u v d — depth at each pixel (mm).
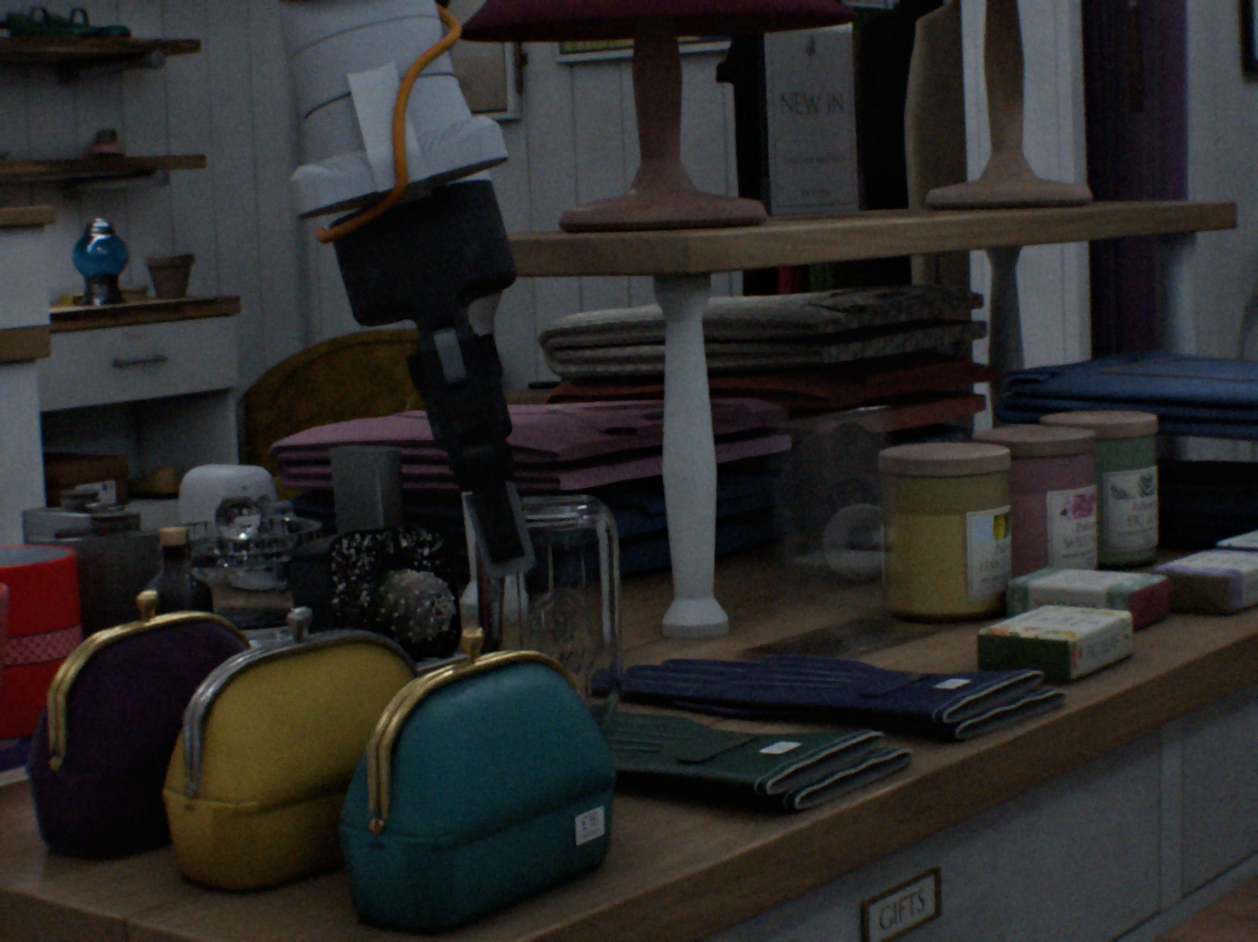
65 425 5456
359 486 1697
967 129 3405
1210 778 1481
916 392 2136
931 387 2039
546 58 5513
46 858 1043
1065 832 1328
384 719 923
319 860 1004
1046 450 1582
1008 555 1532
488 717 949
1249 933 3294
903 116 4487
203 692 987
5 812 1126
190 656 1088
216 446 5460
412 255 1031
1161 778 1424
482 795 930
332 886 990
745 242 1482
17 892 995
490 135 999
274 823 982
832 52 1807
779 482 1878
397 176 988
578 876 992
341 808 1010
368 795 922
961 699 1204
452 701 940
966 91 3399
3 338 2909
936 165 4362
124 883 1002
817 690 1267
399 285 1032
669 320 1495
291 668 1011
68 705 1036
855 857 1094
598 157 5454
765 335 1955
